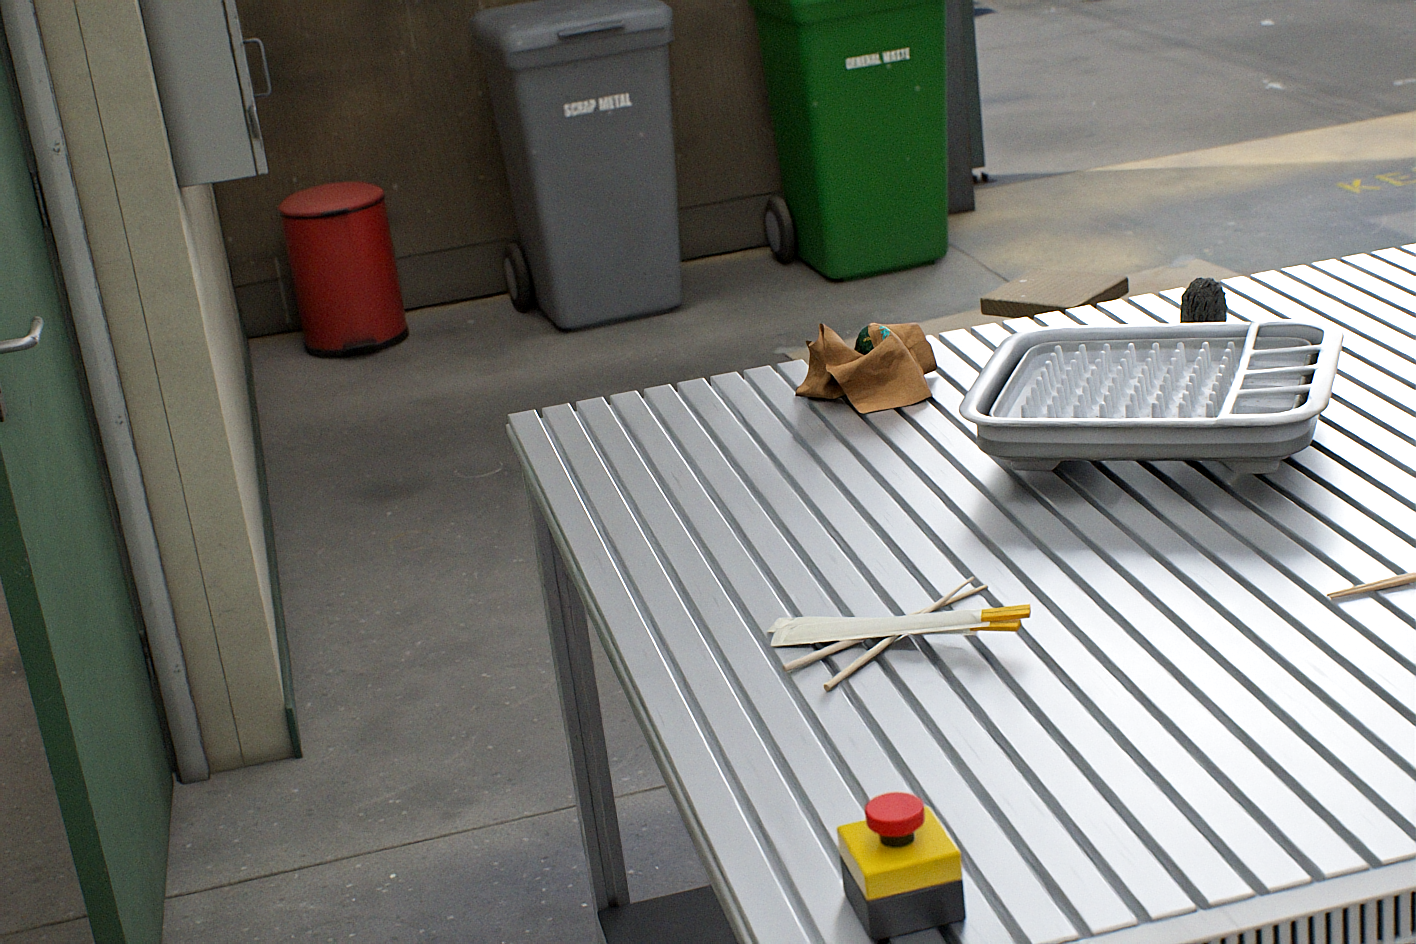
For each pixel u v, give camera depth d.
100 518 3.438
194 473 3.592
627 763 3.625
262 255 6.303
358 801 3.614
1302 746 1.615
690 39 6.393
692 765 1.702
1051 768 1.629
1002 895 1.475
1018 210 6.720
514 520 4.745
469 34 6.237
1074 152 7.354
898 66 5.969
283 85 6.161
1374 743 1.621
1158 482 2.134
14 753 3.947
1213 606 1.874
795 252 6.451
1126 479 2.151
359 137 6.259
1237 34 8.971
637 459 2.378
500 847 3.413
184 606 3.662
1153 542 1.999
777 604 1.970
